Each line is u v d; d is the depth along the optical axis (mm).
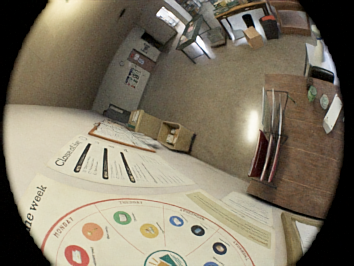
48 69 473
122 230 173
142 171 598
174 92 3485
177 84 3478
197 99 2517
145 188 433
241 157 1390
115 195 293
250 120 1397
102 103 5159
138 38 5561
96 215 170
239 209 418
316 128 224
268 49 1125
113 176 401
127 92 6026
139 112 2450
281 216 261
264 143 473
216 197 547
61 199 124
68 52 780
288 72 823
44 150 196
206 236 227
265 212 361
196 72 2817
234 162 1462
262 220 289
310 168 232
